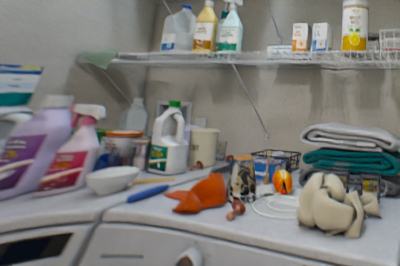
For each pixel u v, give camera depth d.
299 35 1.127
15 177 0.897
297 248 0.553
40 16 1.328
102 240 0.685
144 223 0.668
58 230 0.723
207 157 1.176
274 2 1.600
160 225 0.654
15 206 0.831
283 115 1.463
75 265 0.703
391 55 1.066
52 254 0.710
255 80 1.547
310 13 1.522
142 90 1.750
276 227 0.630
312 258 0.543
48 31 1.343
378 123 1.318
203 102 1.619
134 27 1.701
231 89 1.580
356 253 0.529
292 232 0.608
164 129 1.046
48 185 0.857
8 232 0.767
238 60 1.363
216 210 0.707
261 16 1.608
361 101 1.359
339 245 0.558
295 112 1.447
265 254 0.568
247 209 0.730
